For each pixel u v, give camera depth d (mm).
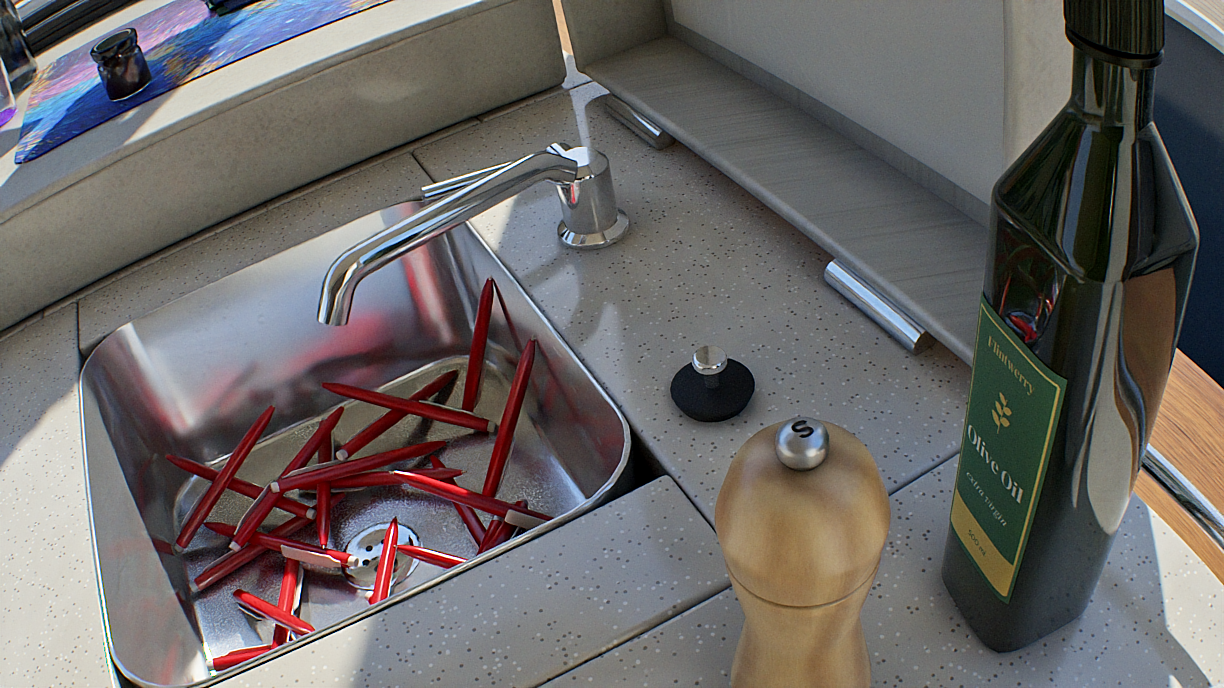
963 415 472
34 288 689
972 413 330
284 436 777
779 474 269
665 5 786
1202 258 2129
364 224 712
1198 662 331
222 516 720
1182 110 1982
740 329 549
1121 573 381
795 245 599
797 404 499
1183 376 585
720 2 697
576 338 567
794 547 264
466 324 784
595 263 619
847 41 577
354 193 742
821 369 515
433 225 549
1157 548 385
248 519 671
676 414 508
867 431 476
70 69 871
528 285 613
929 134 546
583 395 566
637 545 449
